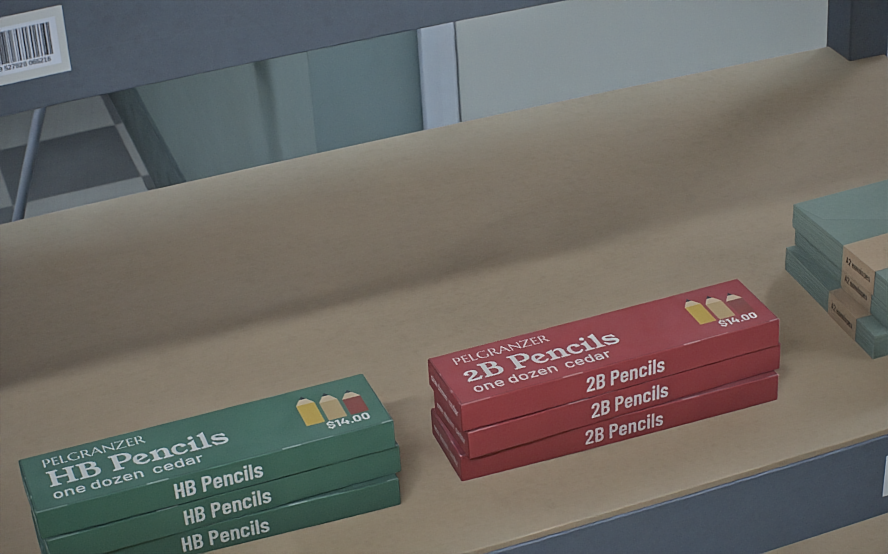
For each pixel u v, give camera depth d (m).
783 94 1.353
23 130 4.528
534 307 1.118
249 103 3.096
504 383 0.959
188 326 1.119
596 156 1.282
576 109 1.346
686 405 1.000
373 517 0.951
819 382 1.034
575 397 0.970
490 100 2.780
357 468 0.943
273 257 1.185
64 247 1.211
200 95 3.519
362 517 0.952
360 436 0.933
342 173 1.279
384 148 1.308
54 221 1.243
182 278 1.168
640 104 1.349
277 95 2.879
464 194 1.244
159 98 4.006
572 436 0.983
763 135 1.297
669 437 0.998
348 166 1.288
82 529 0.898
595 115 1.337
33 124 3.575
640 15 2.804
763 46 2.912
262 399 0.958
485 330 1.099
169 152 4.017
